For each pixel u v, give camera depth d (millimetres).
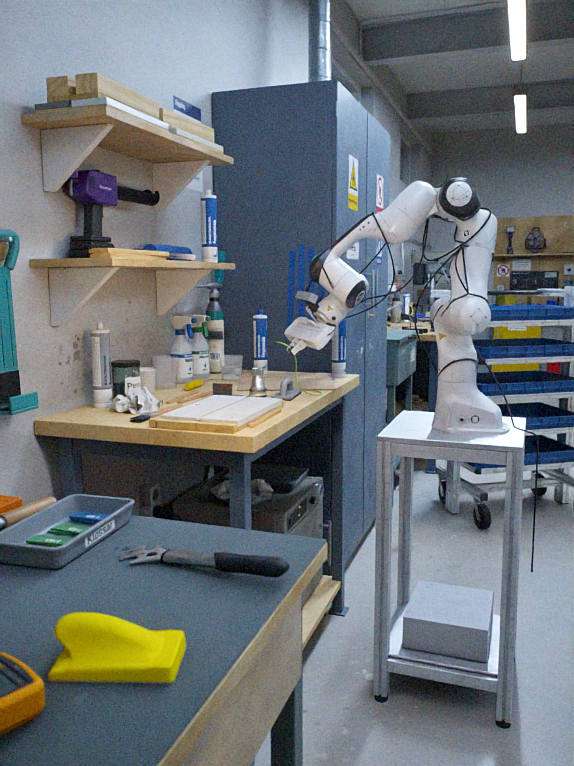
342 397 2428
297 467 2497
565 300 3636
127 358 2109
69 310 1735
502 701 1887
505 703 1884
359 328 2896
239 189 2588
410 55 4670
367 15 4571
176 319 2278
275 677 845
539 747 1819
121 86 1668
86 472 1934
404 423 2067
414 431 1958
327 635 2396
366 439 3121
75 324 1858
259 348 2492
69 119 1587
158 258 1839
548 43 4434
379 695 2016
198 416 1604
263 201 2563
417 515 3599
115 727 595
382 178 3213
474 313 1846
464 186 1843
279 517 2092
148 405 1819
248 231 2599
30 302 1685
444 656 1989
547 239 8034
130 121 1643
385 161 3265
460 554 3090
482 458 1816
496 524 3462
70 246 1779
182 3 2342
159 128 1772
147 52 2145
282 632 864
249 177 2568
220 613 797
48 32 1706
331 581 2528
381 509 1934
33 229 1685
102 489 2012
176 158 2108
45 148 1693
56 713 615
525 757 1782
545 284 8057
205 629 761
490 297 8348
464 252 1913
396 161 6170
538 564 2977
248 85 2911
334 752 1804
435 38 4655
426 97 6523
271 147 2524
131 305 2118
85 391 1913
